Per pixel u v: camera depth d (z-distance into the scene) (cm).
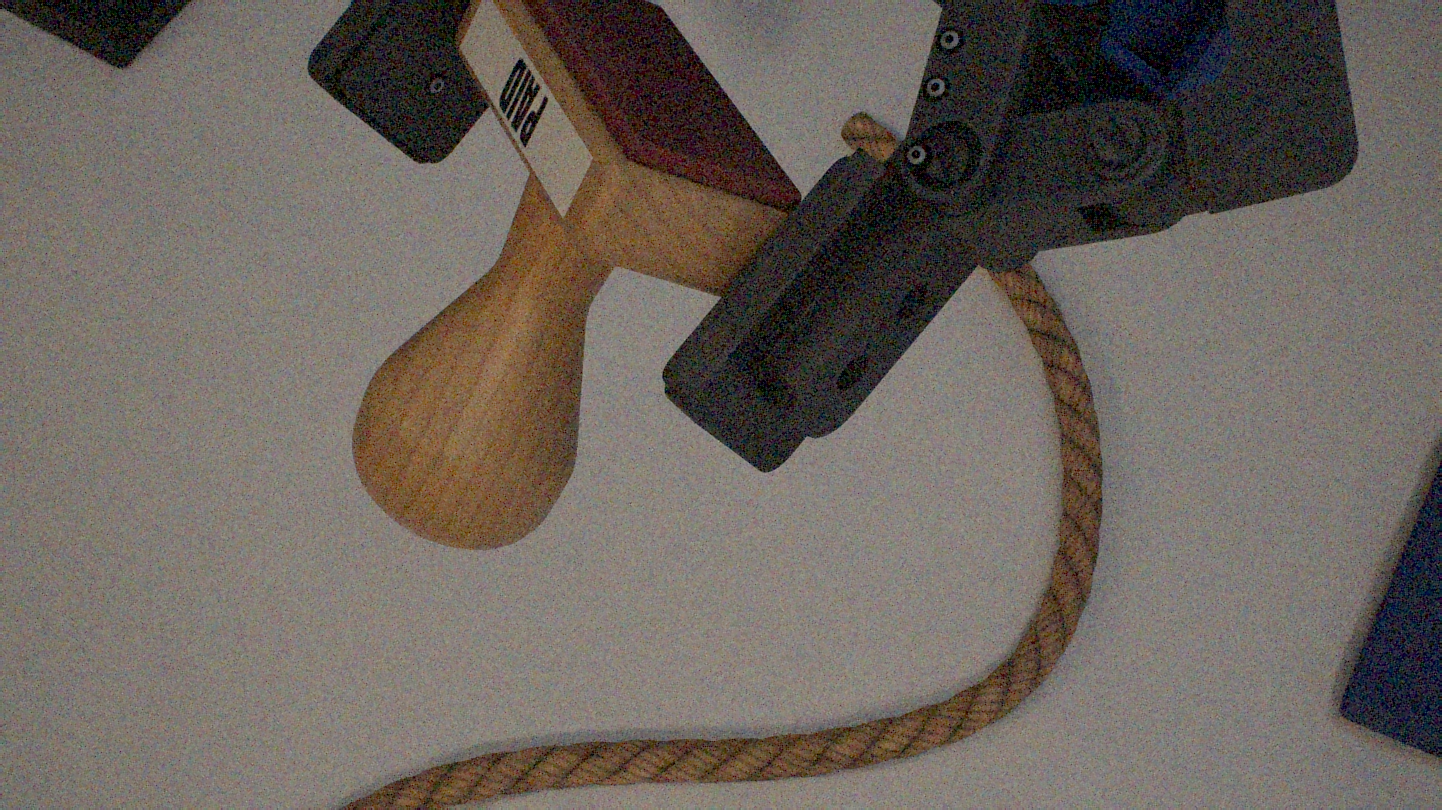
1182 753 69.8
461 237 78.8
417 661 71.3
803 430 36.3
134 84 81.9
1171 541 73.2
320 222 79.1
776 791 69.2
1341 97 34.3
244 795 69.2
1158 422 75.3
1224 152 34.6
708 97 37.6
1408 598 70.6
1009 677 69.8
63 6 82.0
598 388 75.9
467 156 80.4
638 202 34.9
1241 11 35.0
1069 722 70.3
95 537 73.3
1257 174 34.6
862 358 36.4
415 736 70.1
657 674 71.0
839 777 69.4
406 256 78.4
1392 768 69.5
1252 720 70.3
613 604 72.2
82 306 77.5
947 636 71.6
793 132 80.9
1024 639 70.6
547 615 72.0
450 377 38.3
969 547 73.1
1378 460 74.6
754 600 72.2
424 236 78.8
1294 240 78.7
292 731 70.2
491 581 72.6
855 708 70.5
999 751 69.8
